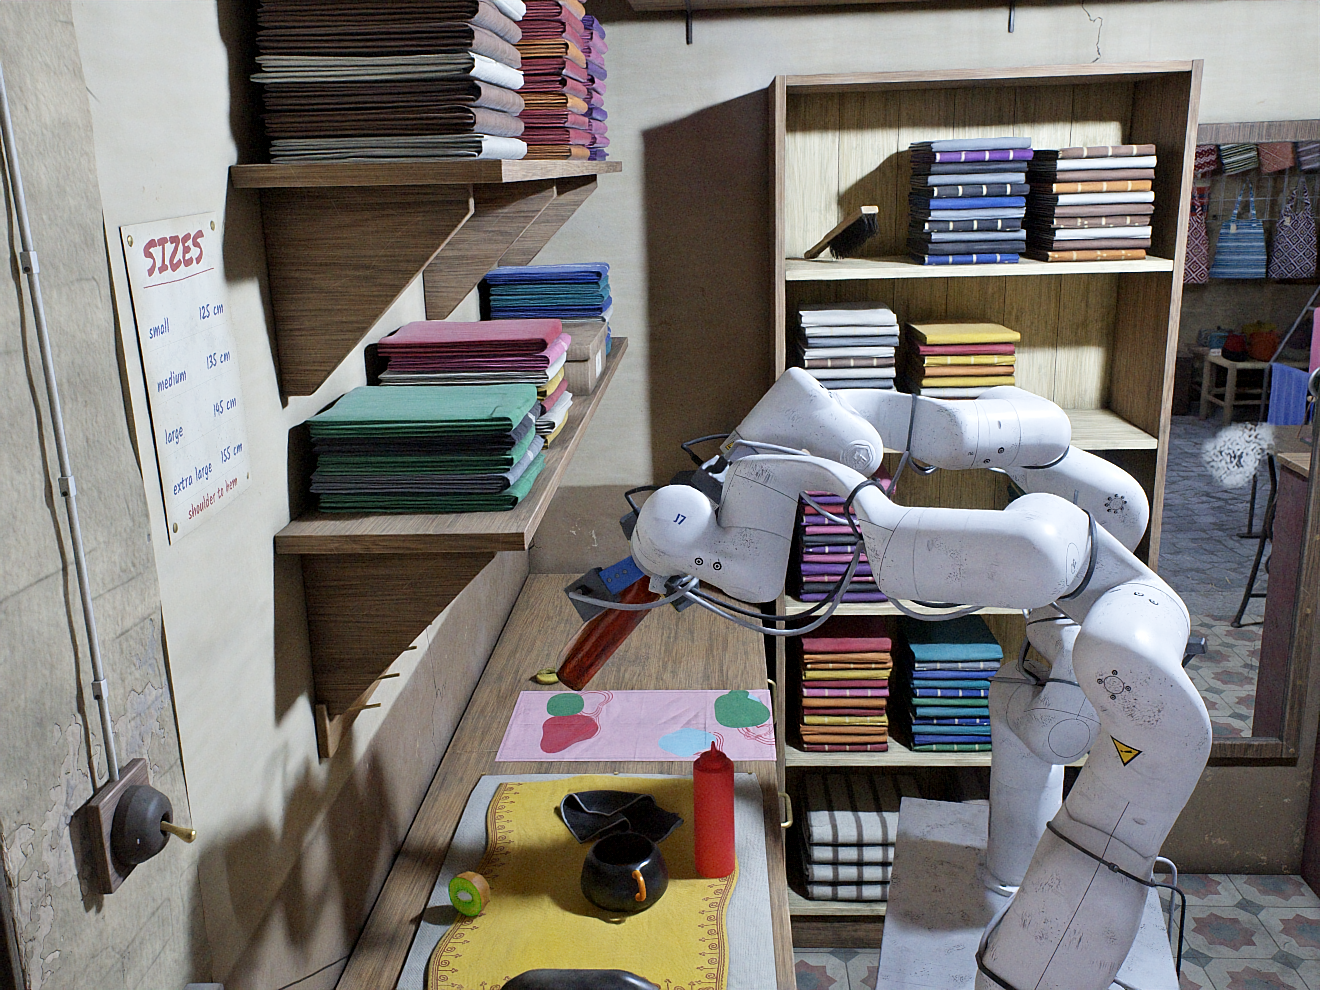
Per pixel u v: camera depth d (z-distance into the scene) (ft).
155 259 3.400
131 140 3.286
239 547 3.956
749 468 3.810
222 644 3.816
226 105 3.915
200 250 3.691
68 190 2.972
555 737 6.862
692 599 4.039
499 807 6.056
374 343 5.511
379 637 4.581
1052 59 8.602
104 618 3.132
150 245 3.373
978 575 3.395
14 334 2.767
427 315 6.458
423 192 4.137
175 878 3.495
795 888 9.475
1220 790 10.039
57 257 2.932
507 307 7.827
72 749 3.003
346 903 5.021
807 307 8.701
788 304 9.094
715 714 7.095
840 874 9.195
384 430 4.378
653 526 3.729
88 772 3.077
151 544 3.356
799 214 8.917
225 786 3.830
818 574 8.620
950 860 5.719
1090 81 8.309
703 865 5.406
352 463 4.485
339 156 4.054
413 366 5.356
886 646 8.724
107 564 3.143
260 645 4.124
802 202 8.893
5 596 2.732
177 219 3.540
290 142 4.066
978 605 3.496
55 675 2.923
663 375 9.313
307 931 4.559
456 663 7.090
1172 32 8.526
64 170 2.955
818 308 8.585
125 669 3.254
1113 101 8.626
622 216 9.009
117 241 3.199
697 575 3.806
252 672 4.053
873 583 8.631
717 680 7.569
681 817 5.924
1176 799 3.339
